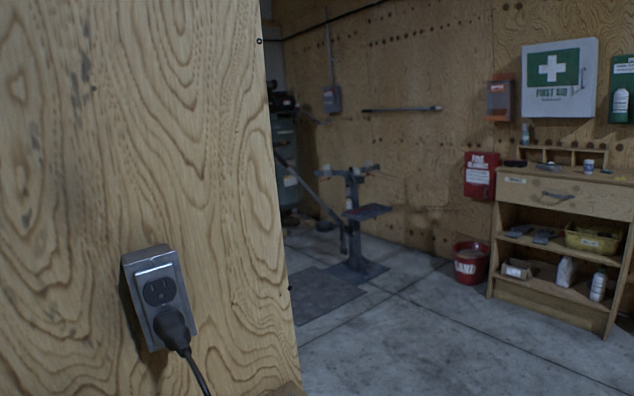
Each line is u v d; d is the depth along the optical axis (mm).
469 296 2239
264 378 477
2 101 247
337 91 3397
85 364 321
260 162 420
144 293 307
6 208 261
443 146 2625
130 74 310
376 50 2919
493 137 2267
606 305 1598
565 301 1783
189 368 400
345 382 1603
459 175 2567
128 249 337
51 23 258
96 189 308
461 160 2523
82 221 304
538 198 1754
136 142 326
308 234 3772
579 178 1552
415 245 3094
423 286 2453
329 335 2000
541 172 1721
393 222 3258
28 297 281
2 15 235
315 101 3784
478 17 2120
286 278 473
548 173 1685
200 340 405
